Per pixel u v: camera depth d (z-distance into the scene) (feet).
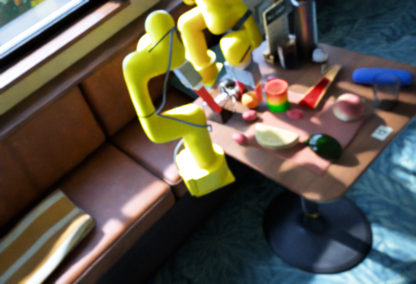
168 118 4.018
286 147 4.595
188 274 6.574
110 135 6.992
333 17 10.091
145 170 6.345
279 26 5.556
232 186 7.043
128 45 6.749
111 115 6.825
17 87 6.319
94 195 6.248
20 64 6.375
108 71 6.639
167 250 6.486
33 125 6.140
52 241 5.683
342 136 4.550
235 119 5.159
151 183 6.109
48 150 6.349
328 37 9.626
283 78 5.440
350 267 6.013
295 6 5.160
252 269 6.360
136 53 3.912
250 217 6.956
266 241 6.600
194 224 6.714
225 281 6.345
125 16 7.103
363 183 6.861
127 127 7.113
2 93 6.100
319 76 5.285
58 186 6.583
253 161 4.633
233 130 5.039
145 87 3.988
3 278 5.537
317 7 10.422
